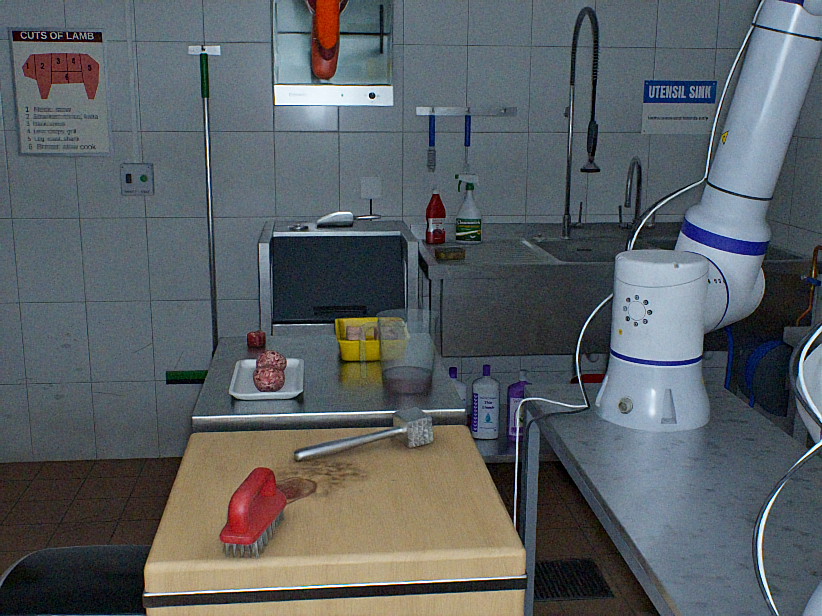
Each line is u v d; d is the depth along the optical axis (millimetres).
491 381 3554
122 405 3861
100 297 3755
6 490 3594
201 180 3696
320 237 3401
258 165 3707
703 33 3777
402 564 1251
